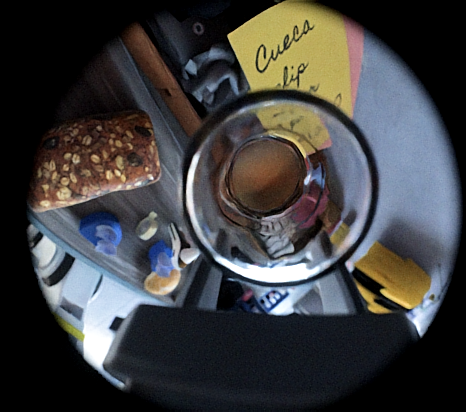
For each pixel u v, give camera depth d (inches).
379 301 70.82
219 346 2.01
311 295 156.05
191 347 2.01
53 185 9.67
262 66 10.13
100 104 12.64
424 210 53.46
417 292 58.38
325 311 3.75
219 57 9.16
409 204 57.39
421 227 57.79
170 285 23.57
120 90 12.93
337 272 3.34
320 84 12.99
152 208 19.25
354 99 15.98
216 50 8.83
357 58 13.05
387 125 48.68
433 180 45.72
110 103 12.99
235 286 32.95
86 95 11.78
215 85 9.81
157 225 18.84
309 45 10.50
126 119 11.12
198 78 9.57
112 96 12.83
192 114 10.87
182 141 17.59
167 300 27.49
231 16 9.42
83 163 10.15
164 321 2.29
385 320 2.04
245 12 10.61
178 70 11.62
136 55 11.07
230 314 2.34
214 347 2.01
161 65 8.70
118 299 53.98
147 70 11.75
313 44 10.57
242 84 10.55
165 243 21.75
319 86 13.07
